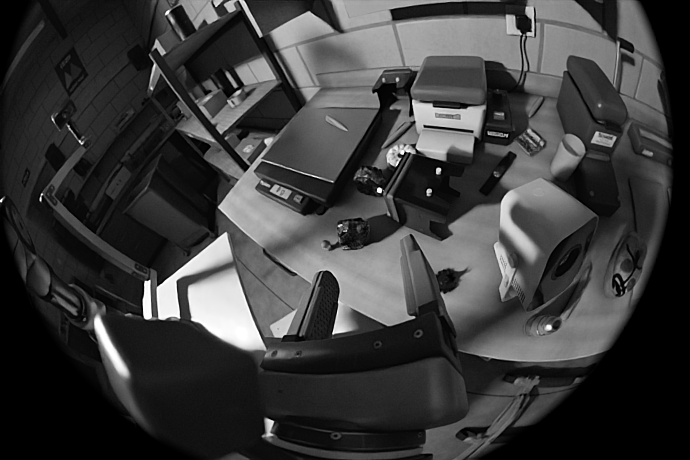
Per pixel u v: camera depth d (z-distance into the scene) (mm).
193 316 318
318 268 355
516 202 178
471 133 393
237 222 520
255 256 1446
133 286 1566
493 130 357
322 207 448
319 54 793
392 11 516
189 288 383
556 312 112
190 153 2269
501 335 148
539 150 309
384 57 658
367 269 322
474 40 444
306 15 668
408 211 296
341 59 759
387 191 307
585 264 122
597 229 136
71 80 975
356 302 285
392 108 613
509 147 357
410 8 481
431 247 305
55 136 855
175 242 1540
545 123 340
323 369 55
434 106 384
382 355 52
